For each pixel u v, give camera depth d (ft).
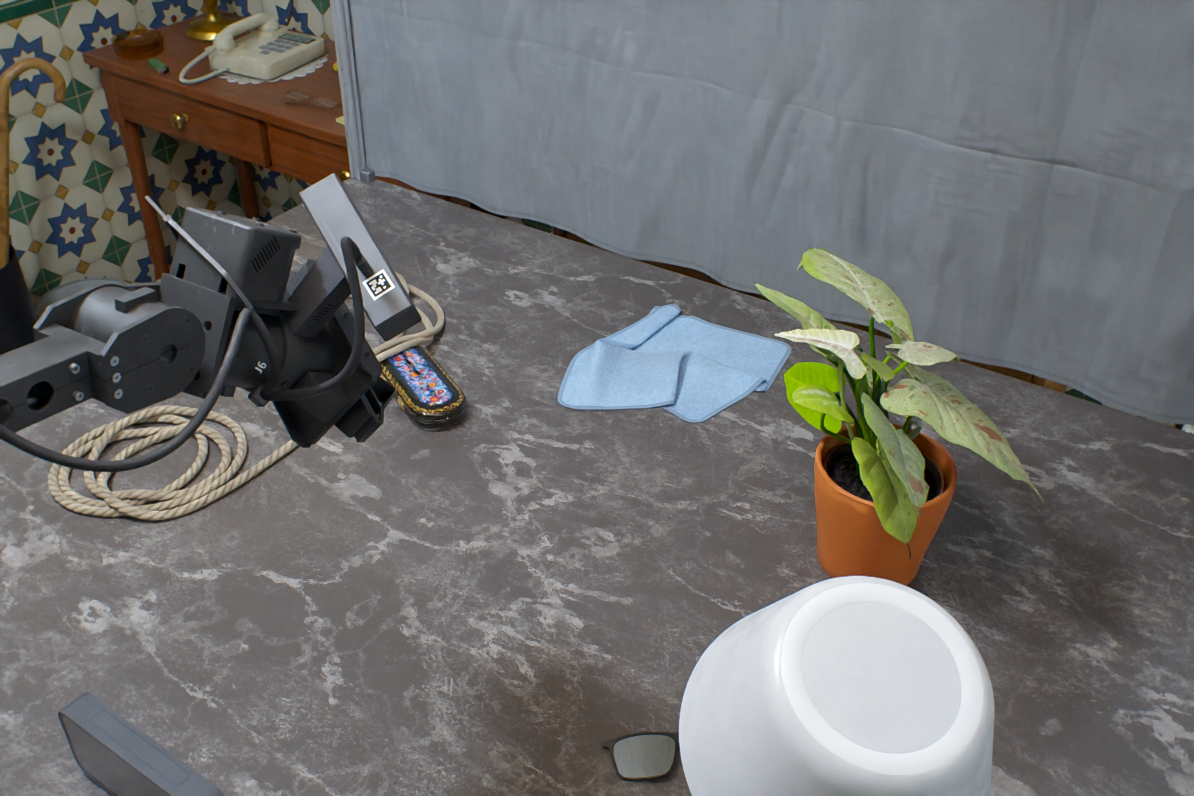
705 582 3.978
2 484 4.349
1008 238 4.746
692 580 3.985
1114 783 3.341
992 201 4.694
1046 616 3.869
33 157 8.636
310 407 2.794
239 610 3.846
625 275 5.676
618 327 5.291
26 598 3.878
